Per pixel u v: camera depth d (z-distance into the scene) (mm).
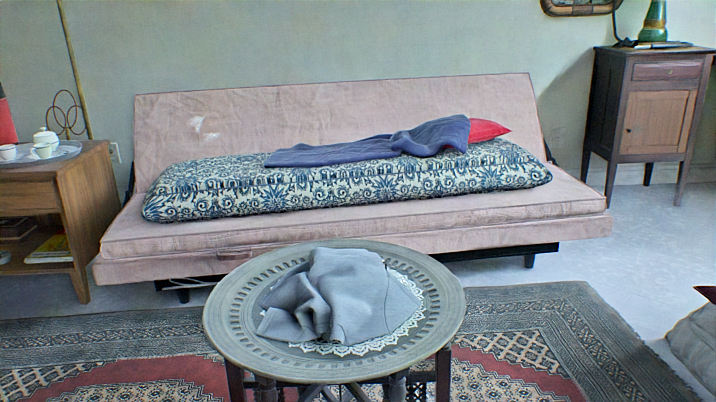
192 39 2818
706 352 1495
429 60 2871
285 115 2348
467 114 2434
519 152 2025
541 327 1836
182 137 2285
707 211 2729
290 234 1839
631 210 2773
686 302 1964
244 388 1219
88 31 2798
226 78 2893
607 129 2751
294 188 1851
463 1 2764
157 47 2831
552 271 2207
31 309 2072
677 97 2590
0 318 2021
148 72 2877
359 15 2783
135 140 2269
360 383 1218
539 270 2218
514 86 2494
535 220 1962
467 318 1900
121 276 1818
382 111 2398
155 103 2308
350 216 1874
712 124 3019
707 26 2826
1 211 1932
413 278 1240
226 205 1807
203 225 1835
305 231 1842
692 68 2534
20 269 2026
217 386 1613
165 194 1802
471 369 1645
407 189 1899
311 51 2847
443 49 2851
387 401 1493
